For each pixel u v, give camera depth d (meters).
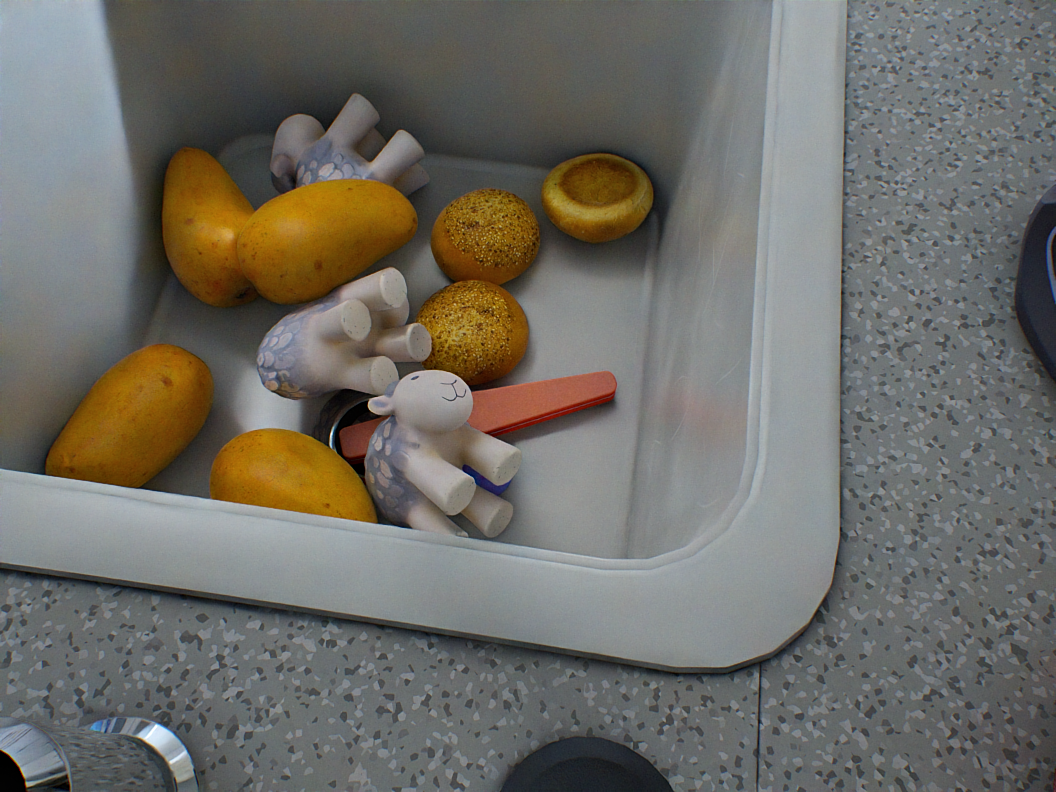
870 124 0.369
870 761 0.271
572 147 0.624
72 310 0.512
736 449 0.321
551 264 0.617
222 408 0.574
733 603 0.283
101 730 0.269
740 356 0.338
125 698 0.280
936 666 0.283
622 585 0.286
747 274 0.350
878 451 0.312
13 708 0.279
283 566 0.289
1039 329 0.320
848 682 0.281
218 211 0.551
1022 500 0.304
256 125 0.652
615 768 0.264
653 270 0.610
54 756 0.202
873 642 0.285
